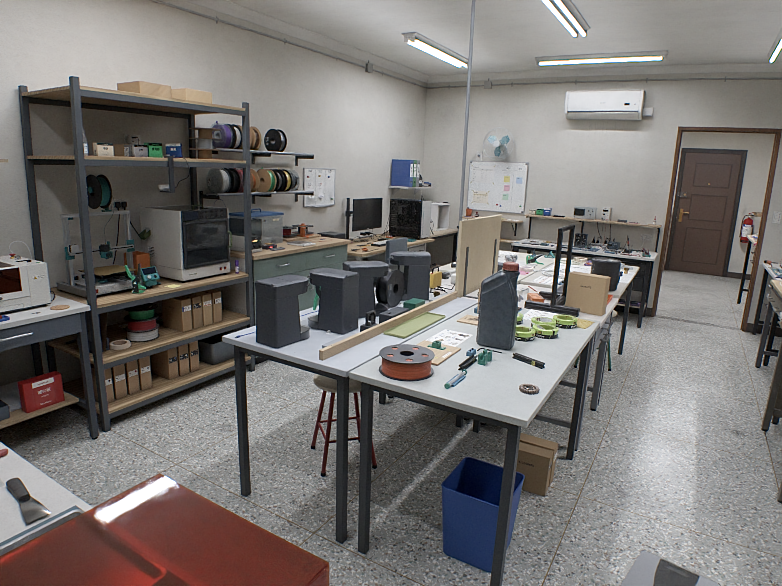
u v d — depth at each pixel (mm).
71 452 2609
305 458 2679
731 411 3374
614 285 3282
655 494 2448
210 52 3743
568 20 3785
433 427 3063
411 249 5576
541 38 4459
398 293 2747
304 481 2479
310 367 1978
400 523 2203
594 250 5452
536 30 4217
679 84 5172
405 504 2334
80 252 2856
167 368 3271
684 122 5215
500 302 2081
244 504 2283
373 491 2423
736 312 6059
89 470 2464
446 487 2005
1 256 2648
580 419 2788
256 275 3709
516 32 4313
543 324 2374
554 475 2599
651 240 5585
